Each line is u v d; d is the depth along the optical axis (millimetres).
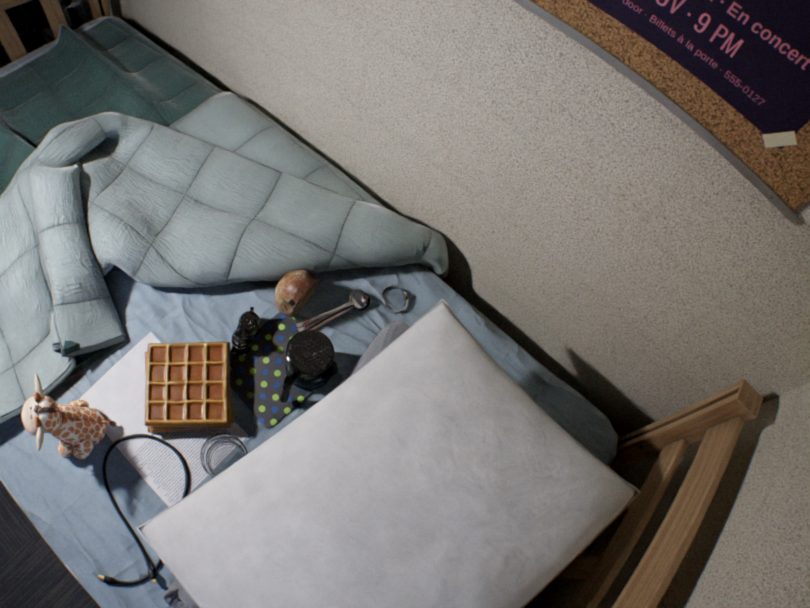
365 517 661
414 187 1144
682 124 634
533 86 765
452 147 981
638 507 853
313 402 991
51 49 1261
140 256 946
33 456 813
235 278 1016
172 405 890
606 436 1073
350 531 648
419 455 713
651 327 934
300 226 1061
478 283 1226
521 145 866
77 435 791
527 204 952
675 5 516
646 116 667
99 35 1315
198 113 1213
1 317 862
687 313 849
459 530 661
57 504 787
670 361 954
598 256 916
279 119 1314
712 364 876
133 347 961
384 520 660
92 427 820
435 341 837
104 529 794
